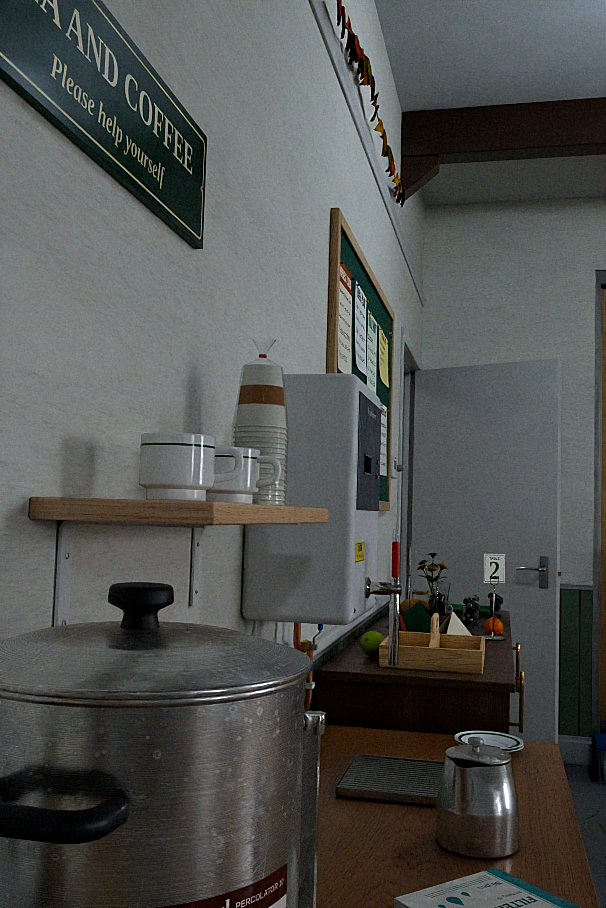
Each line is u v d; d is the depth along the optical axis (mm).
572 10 2968
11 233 803
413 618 2818
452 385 4488
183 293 1235
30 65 808
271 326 1704
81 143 915
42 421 862
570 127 3579
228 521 836
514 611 4191
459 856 1259
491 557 2690
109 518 818
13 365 809
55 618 886
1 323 789
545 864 1239
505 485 4267
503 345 4718
